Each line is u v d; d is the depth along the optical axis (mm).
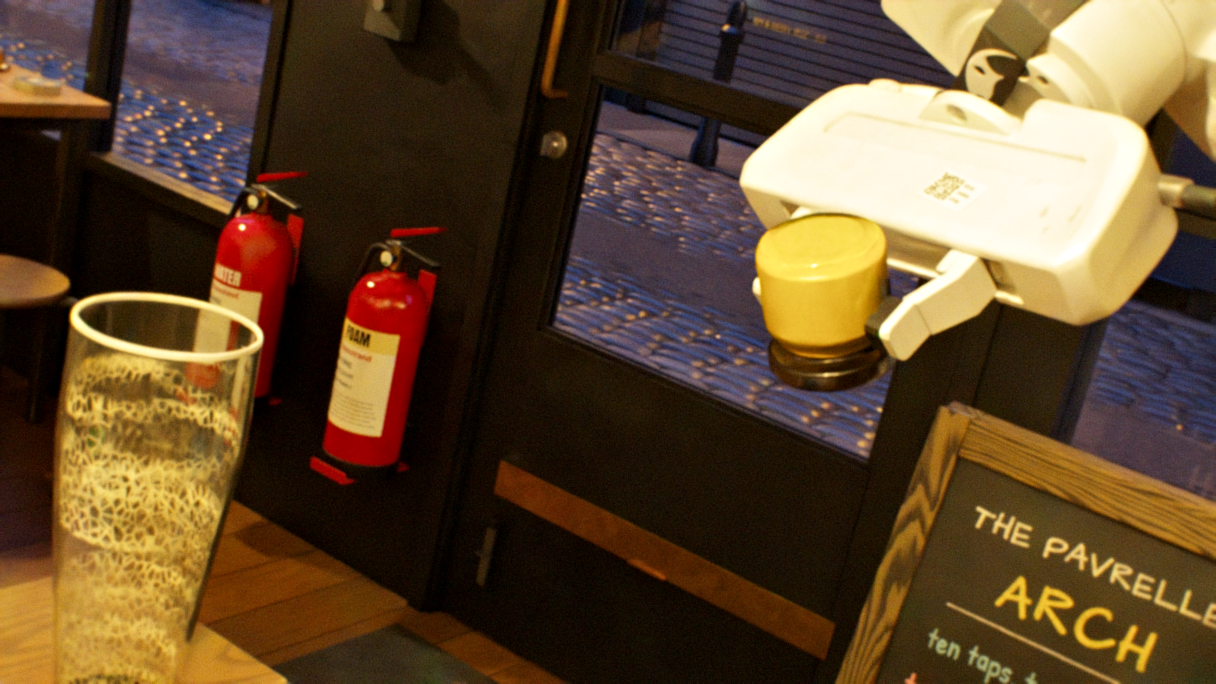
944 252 655
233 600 2979
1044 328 2317
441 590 3107
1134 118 672
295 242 3219
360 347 2909
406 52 3002
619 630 2861
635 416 2797
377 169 3074
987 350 2365
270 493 3338
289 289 3248
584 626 2907
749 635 2700
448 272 2991
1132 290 606
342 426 2953
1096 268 589
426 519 3064
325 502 3244
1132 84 663
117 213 3561
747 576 2691
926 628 1991
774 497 2646
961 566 1976
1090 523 1898
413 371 2968
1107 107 666
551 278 2885
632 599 2838
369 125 3075
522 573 2983
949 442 1993
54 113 3289
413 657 2909
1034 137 642
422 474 3078
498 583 3020
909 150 685
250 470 3368
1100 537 1890
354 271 3135
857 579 2569
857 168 690
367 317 2893
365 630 2979
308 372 3238
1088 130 620
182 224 3436
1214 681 1807
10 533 3041
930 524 1995
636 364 2797
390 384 2930
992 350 2367
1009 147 653
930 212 643
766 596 2668
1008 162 646
